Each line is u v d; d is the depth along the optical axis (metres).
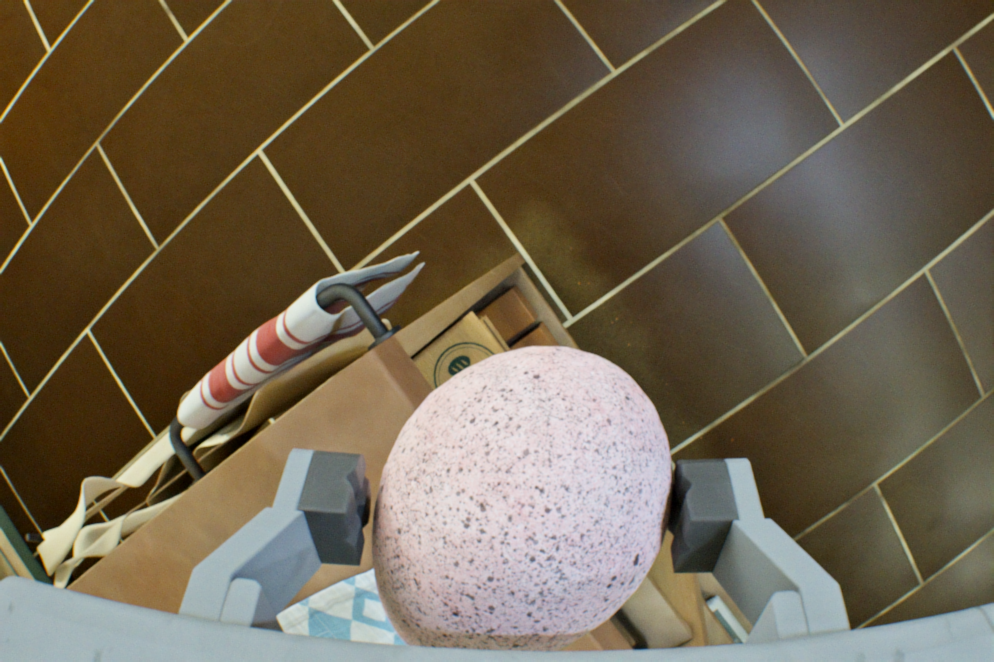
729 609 1.192
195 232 1.325
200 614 0.104
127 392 1.425
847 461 1.206
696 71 1.126
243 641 0.093
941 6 1.014
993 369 1.123
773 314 1.182
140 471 0.671
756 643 0.093
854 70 1.075
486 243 1.240
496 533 0.117
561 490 0.117
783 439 1.219
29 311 1.440
